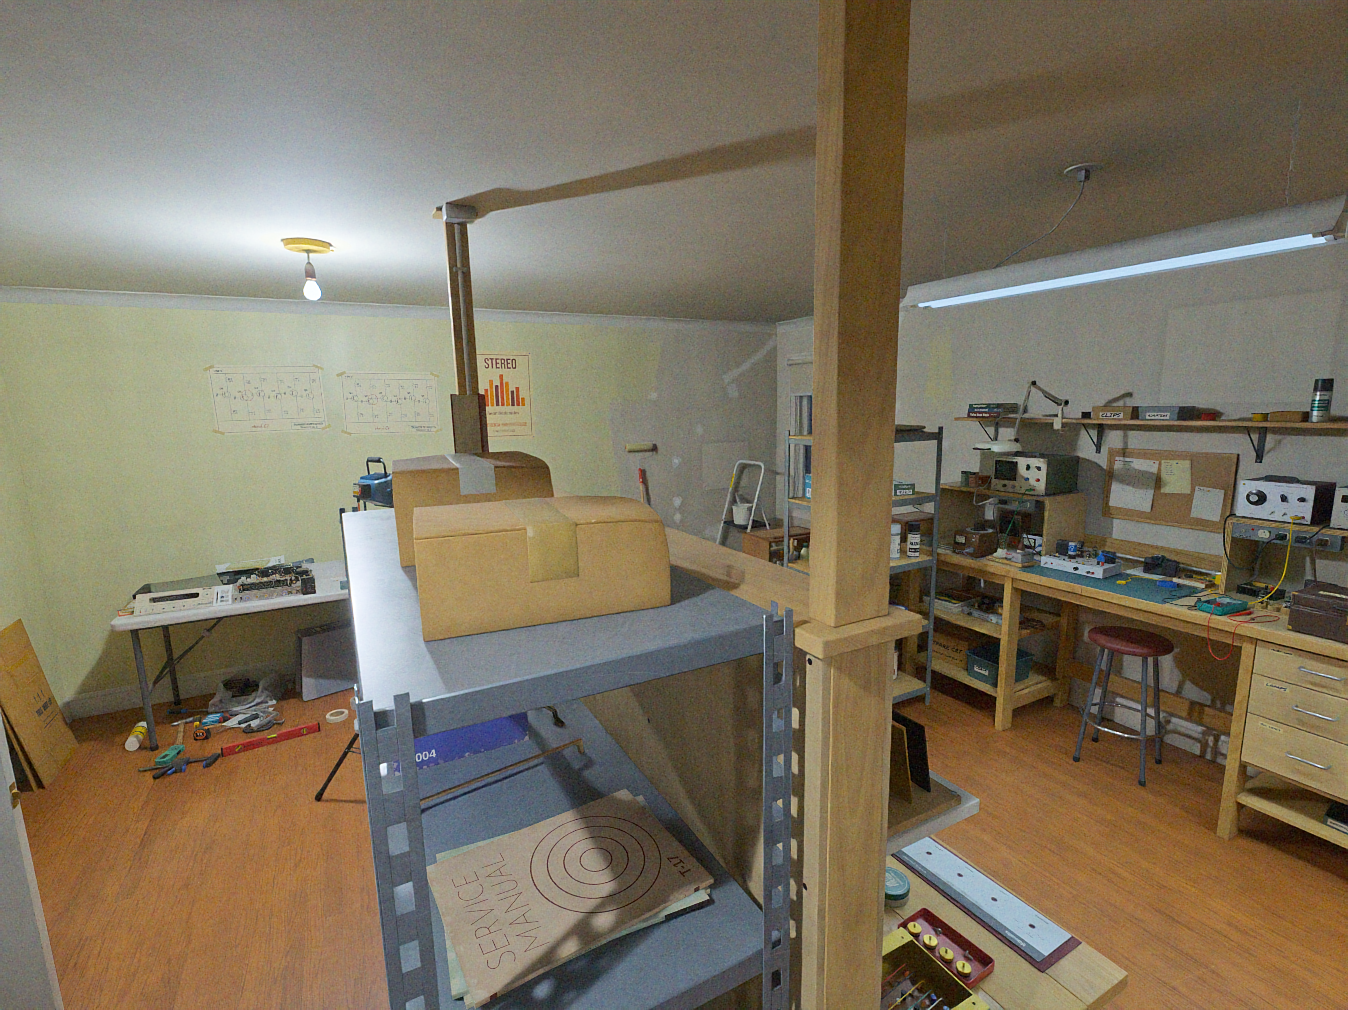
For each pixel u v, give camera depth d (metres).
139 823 2.777
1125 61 1.298
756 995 0.801
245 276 3.208
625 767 1.010
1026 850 2.501
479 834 0.860
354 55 1.217
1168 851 2.479
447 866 0.776
